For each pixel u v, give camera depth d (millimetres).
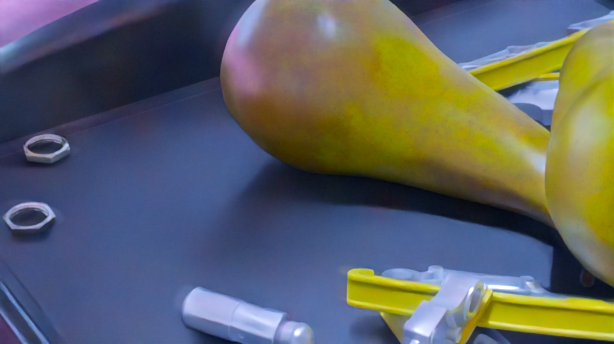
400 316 395
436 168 439
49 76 496
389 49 435
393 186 464
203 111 506
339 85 432
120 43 507
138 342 401
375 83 433
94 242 442
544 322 377
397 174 447
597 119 368
